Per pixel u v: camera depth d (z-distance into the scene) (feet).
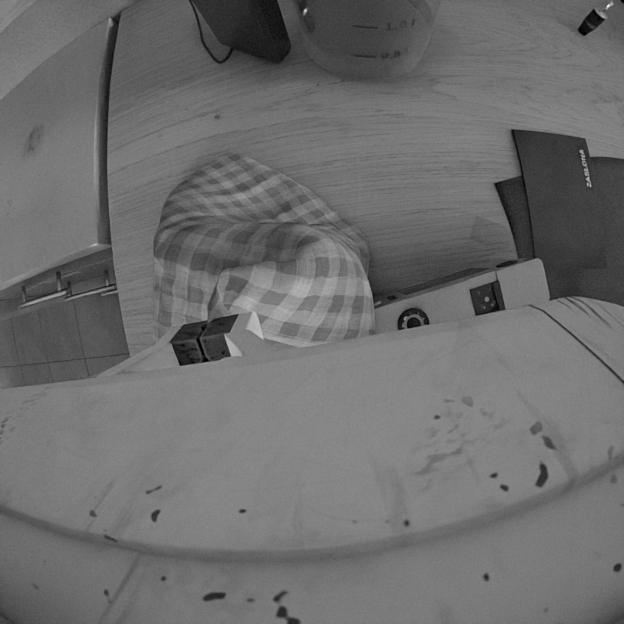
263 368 0.166
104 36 0.878
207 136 0.904
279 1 0.795
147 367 0.276
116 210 0.976
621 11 0.505
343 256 0.492
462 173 0.831
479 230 0.850
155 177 0.943
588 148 0.743
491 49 0.737
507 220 0.833
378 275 0.906
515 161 0.800
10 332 4.582
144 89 0.901
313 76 0.837
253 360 0.178
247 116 0.881
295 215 0.826
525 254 0.835
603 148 0.729
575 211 0.780
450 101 0.798
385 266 0.900
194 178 0.792
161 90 0.895
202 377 0.168
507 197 0.818
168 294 0.526
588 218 0.775
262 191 0.822
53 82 0.935
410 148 0.841
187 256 0.501
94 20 0.836
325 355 0.166
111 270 2.032
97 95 0.925
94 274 2.006
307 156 0.880
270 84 0.856
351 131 0.854
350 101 0.839
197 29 0.843
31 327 4.459
